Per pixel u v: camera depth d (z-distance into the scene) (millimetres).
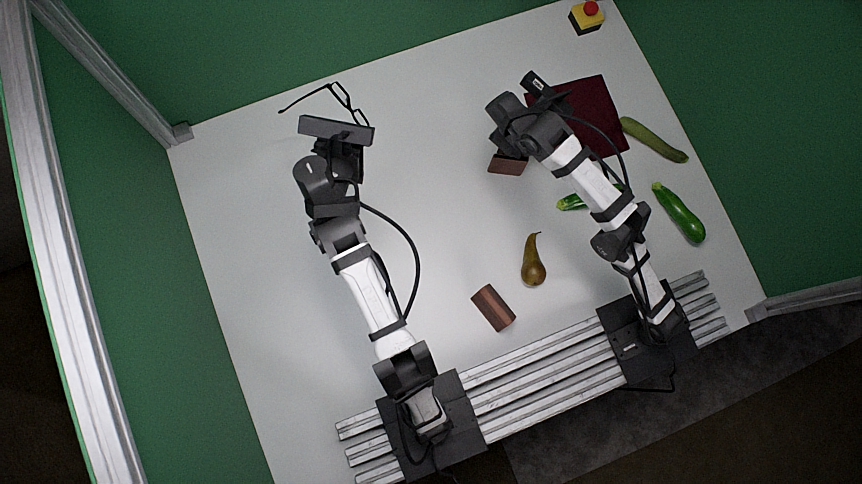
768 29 1110
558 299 1413
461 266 1423
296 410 1334
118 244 933
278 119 1495
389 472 1279
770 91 1172
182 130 1443
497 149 1495
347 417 1335
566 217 1460
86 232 825
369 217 1444
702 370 2176
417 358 892
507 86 1537
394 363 952
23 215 667
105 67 1076
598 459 2091
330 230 930
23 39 723
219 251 1412
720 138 1393
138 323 896
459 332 1387
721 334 1364
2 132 1385
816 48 1012
